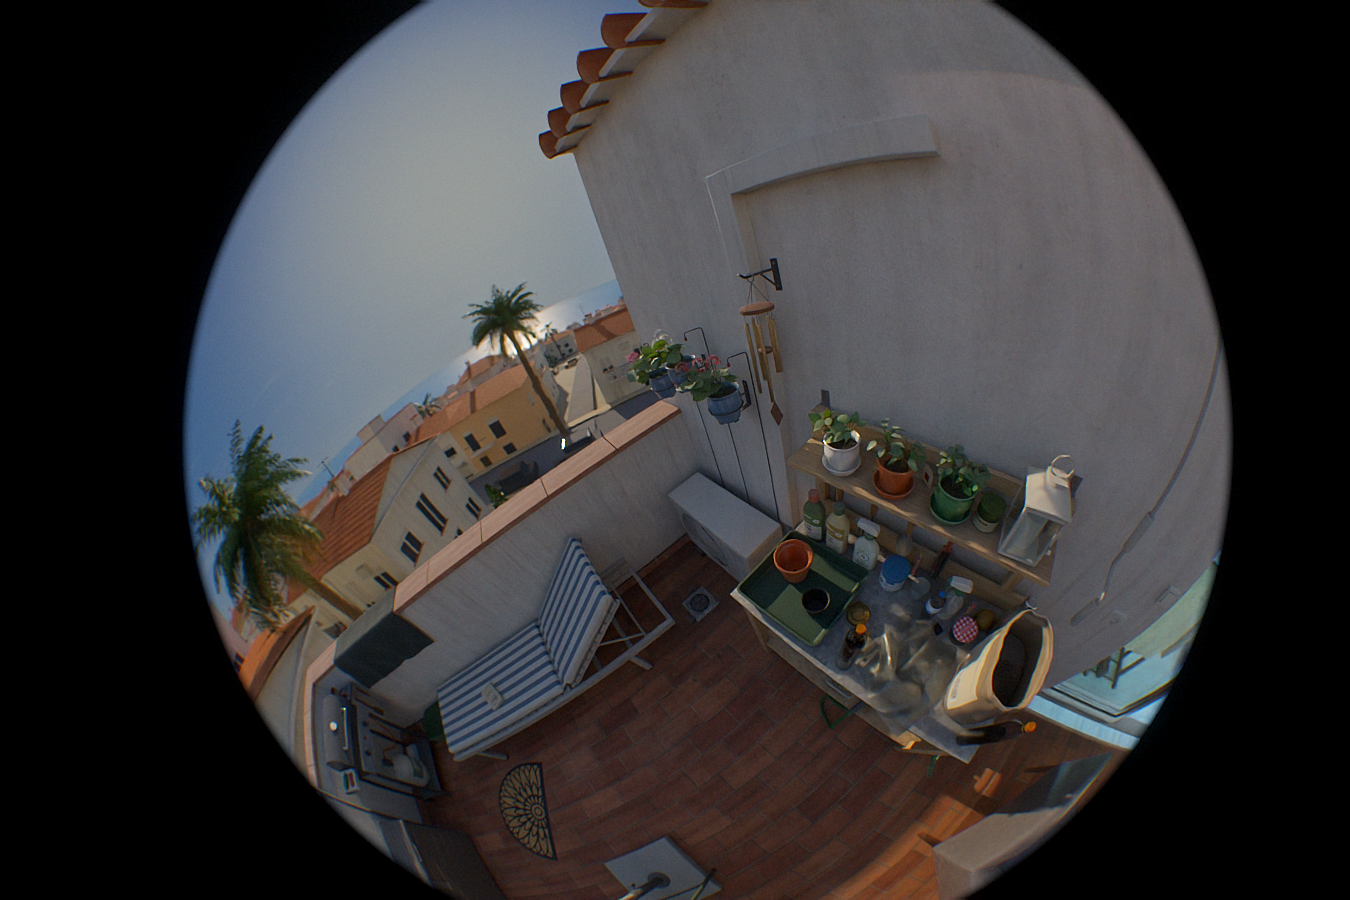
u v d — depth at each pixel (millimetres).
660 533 2136
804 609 909
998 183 251
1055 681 446
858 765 822
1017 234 285
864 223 526
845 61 256
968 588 604
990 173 250
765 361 851
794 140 489
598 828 685
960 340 510
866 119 346
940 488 574
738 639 1609
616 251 1386
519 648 1428
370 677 789
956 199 340
